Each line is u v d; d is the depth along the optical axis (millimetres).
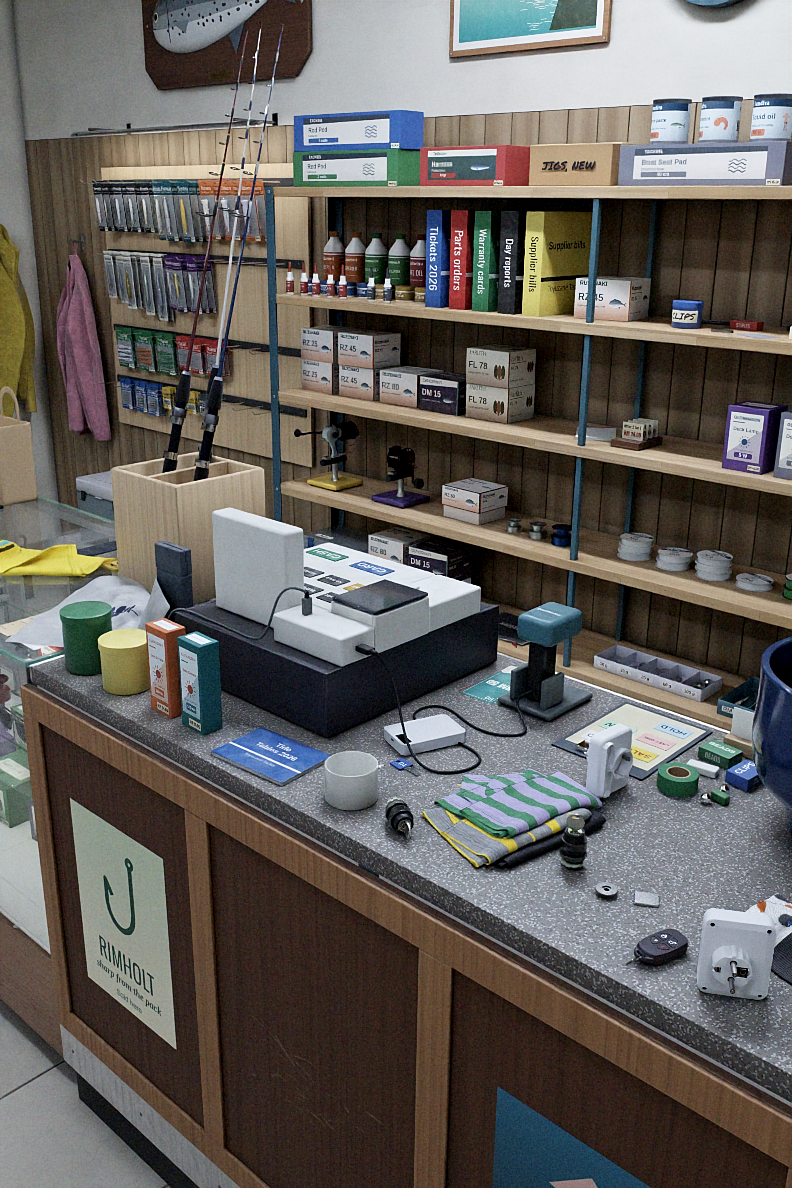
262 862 1476
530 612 1673
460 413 3224
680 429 2953
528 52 2997
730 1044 1030
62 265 4812
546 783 1441
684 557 2852
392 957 1331
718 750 1541
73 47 4387
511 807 1376
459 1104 1309
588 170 2700
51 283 4907
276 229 3806
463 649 1793
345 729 1632
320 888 1389
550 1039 1175
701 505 2965
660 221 2850
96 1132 2071
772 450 2560
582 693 1731
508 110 3083
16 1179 1969
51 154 4668
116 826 1739
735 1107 1018
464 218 2951
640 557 2937
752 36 2582
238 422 4201
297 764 1517
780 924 1149
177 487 2035
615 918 1206
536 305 2859
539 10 2927
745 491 2868
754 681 2892
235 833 1494
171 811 1610
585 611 3315
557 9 2890
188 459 2291
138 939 1779
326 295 3457
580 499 2881
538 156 2781
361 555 1941
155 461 2233
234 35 3718
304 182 3316
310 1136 1560
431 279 3077
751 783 1472
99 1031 1972
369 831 1369
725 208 2724
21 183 4818
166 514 2073
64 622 1784
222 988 1631
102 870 1809
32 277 4958
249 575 1731
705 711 2782
